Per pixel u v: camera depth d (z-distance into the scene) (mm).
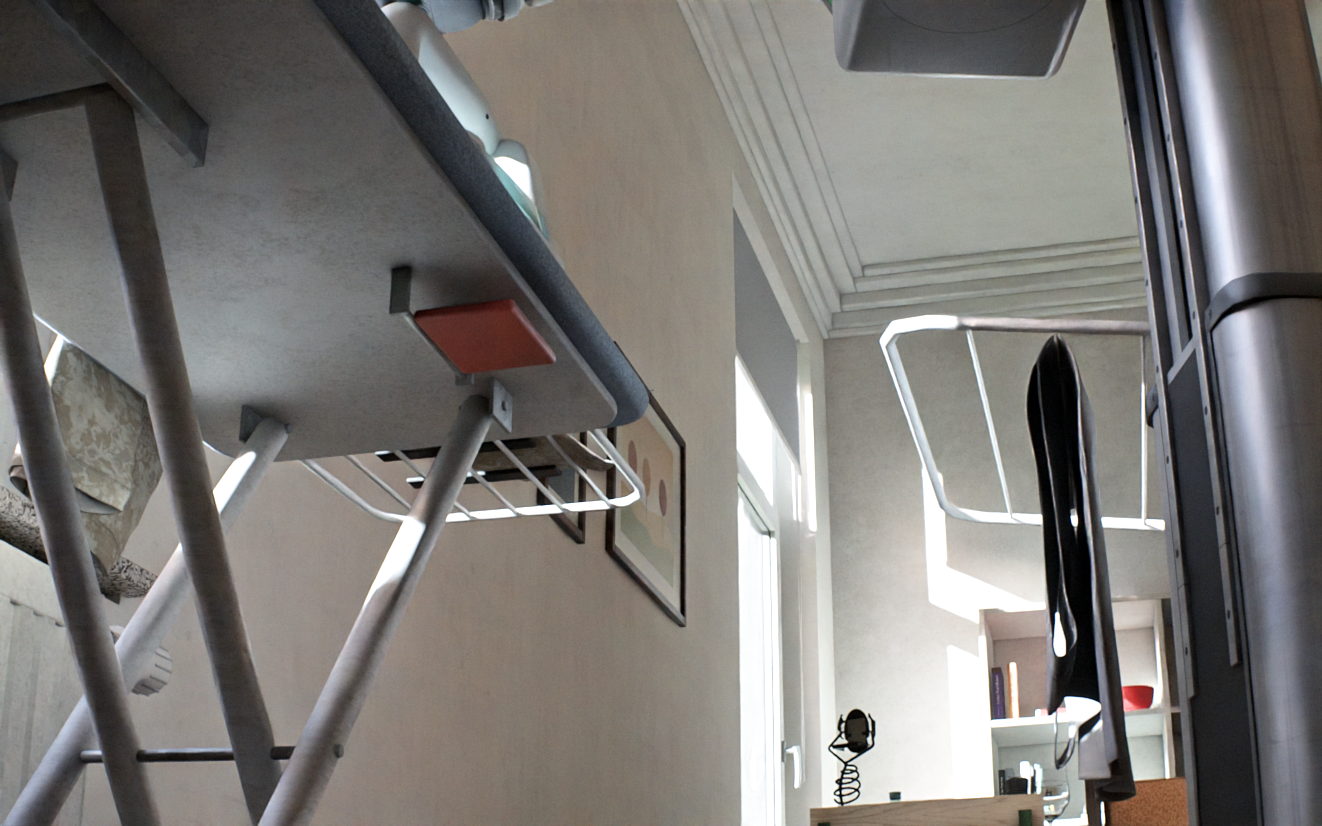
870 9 1150
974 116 5464
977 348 6406
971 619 6044
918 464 6306
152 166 973
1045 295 6360
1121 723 1466
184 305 1145
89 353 1218
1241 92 984
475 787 2604
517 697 2833
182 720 1787
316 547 2154
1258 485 895
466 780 2571
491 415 1249
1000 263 6341
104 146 867
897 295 6478
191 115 913
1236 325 931
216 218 1033
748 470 5490
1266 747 860
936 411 6361
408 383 1268
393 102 929
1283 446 890
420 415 1326
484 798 2636
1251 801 877
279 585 2044
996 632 5878
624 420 1356
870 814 2870
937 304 6465
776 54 5112
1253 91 984
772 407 5564
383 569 1090
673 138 4381
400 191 1004
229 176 986
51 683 1387
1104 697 1317
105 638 964
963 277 6408
